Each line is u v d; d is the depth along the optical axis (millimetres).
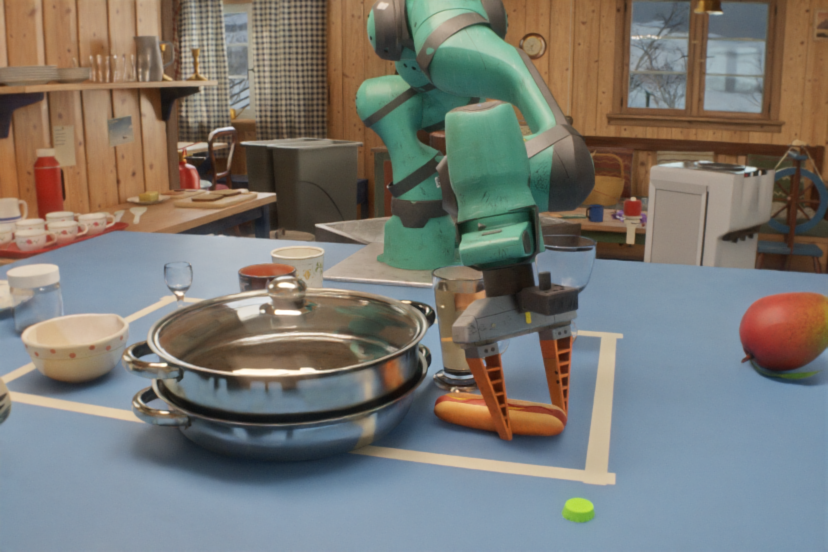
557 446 806
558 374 840
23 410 873
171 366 753
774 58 4997
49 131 2418
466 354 808
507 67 967
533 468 759
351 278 1462
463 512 680
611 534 642
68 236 2062
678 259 2557
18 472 729
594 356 1073
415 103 1453
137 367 752
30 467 740
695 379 985
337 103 6022
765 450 786
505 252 745
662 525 653
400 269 1529
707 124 5239
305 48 5858
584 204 4996
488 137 790
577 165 867
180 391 766
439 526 657
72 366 922
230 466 758
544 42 5425
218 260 1641
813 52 4922
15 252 1899
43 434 814
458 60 981
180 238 1873
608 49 5327
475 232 796
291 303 844
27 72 2078
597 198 4908
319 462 770
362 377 758
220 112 6226
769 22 4962
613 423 859
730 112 5187
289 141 4663
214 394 739
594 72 5395
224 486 719
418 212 1502
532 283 817
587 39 5352
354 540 635
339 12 5834
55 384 955
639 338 1148
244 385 727
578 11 5323
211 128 6209
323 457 774
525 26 5466
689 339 1142
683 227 2522
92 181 2641
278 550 619
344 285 1443
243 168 6406
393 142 1483
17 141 2280
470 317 791
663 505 686
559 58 5443
